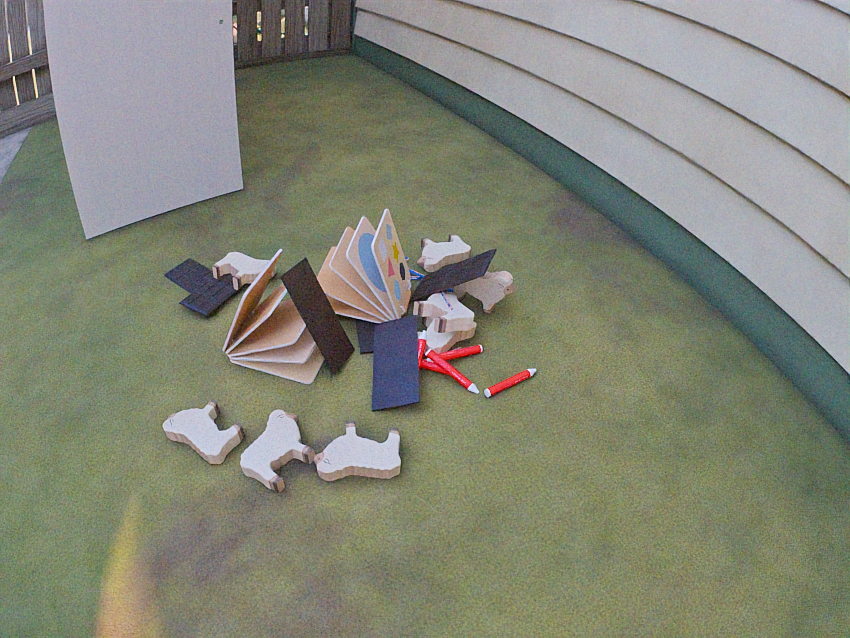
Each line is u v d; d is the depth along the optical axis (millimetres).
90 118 892
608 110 1138
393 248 901
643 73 1013
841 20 535
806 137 702
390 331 864
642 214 1163
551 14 1183
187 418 696
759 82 755
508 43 1383
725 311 1010
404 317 875
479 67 1553
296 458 696
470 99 1659
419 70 1896
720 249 973
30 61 1531
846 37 541
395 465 676
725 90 830
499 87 1494
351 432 710
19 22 1402
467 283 938
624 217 1220
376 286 868
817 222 739
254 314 847
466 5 1500
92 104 876
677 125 977
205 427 688
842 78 583
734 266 949
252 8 2004
